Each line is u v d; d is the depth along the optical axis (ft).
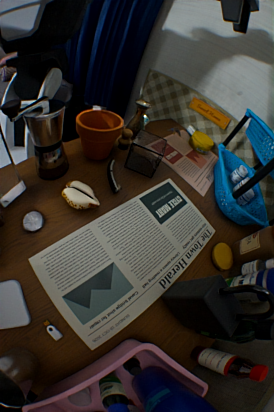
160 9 0.838
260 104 1.101
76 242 0.813
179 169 1.400
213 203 1.316
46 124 0.607
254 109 1.202
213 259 0.984
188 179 1.365
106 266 0.795
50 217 0.845
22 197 0.843
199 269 0.943
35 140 0.683
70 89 2.637
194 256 0.973
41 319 0.551
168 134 1.725
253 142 0.943
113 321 0.651
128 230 0.941
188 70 1.473
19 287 0.575
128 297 0.739
